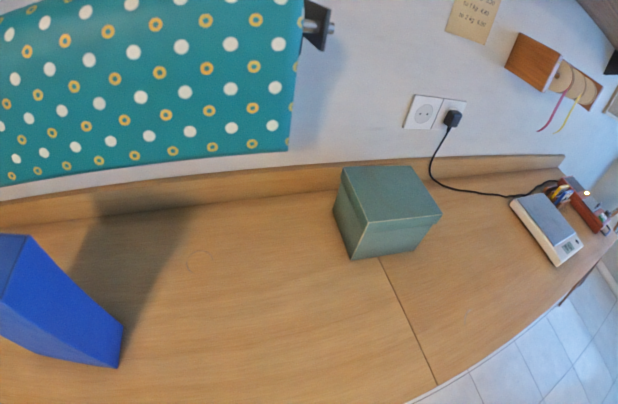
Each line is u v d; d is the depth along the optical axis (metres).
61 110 0.195
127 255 0.433
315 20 0.265
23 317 0.146
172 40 0.198
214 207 0.546
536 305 0.467
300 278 0.464
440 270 0.512
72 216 0.450
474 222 0.628
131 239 0.458
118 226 0.471
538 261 0.561
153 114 0.238
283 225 0.541
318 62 0.420
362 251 0.487
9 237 0.162
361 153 0.604
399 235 0.476
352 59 0.431
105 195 0.447
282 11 0.213
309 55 0.407
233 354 0.356
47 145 0.210
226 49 0.220
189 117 0.255
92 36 0.167
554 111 0.480
